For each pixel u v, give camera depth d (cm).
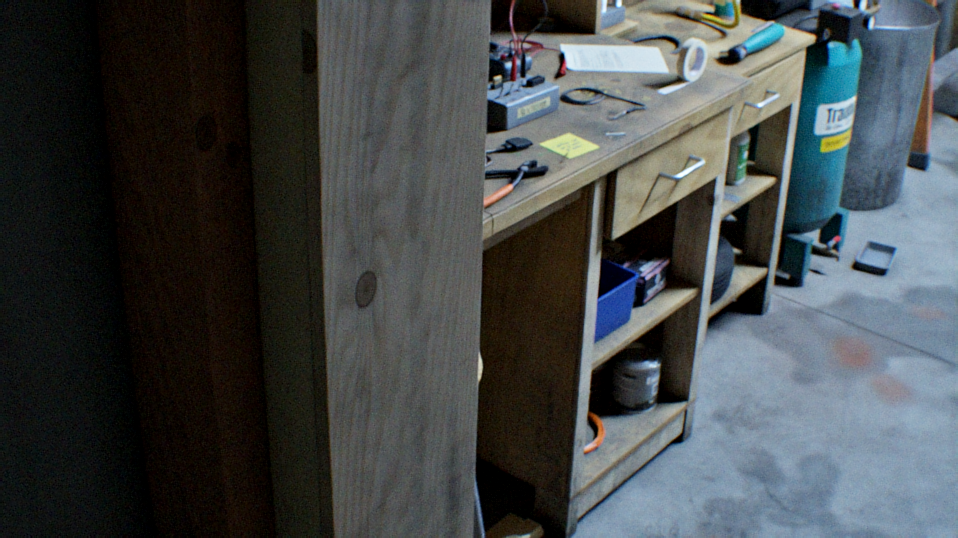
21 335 79.7
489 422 279.8
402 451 88.9
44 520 85.9
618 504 291.0
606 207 247.4
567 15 292.8
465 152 83.4
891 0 427.0
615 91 260.4
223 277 78.2
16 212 76.4
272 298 80.5
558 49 280.5
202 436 84.0
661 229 298.1
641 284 281.3
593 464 284.1
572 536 281.1
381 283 81.1
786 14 358.8
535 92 244.8
